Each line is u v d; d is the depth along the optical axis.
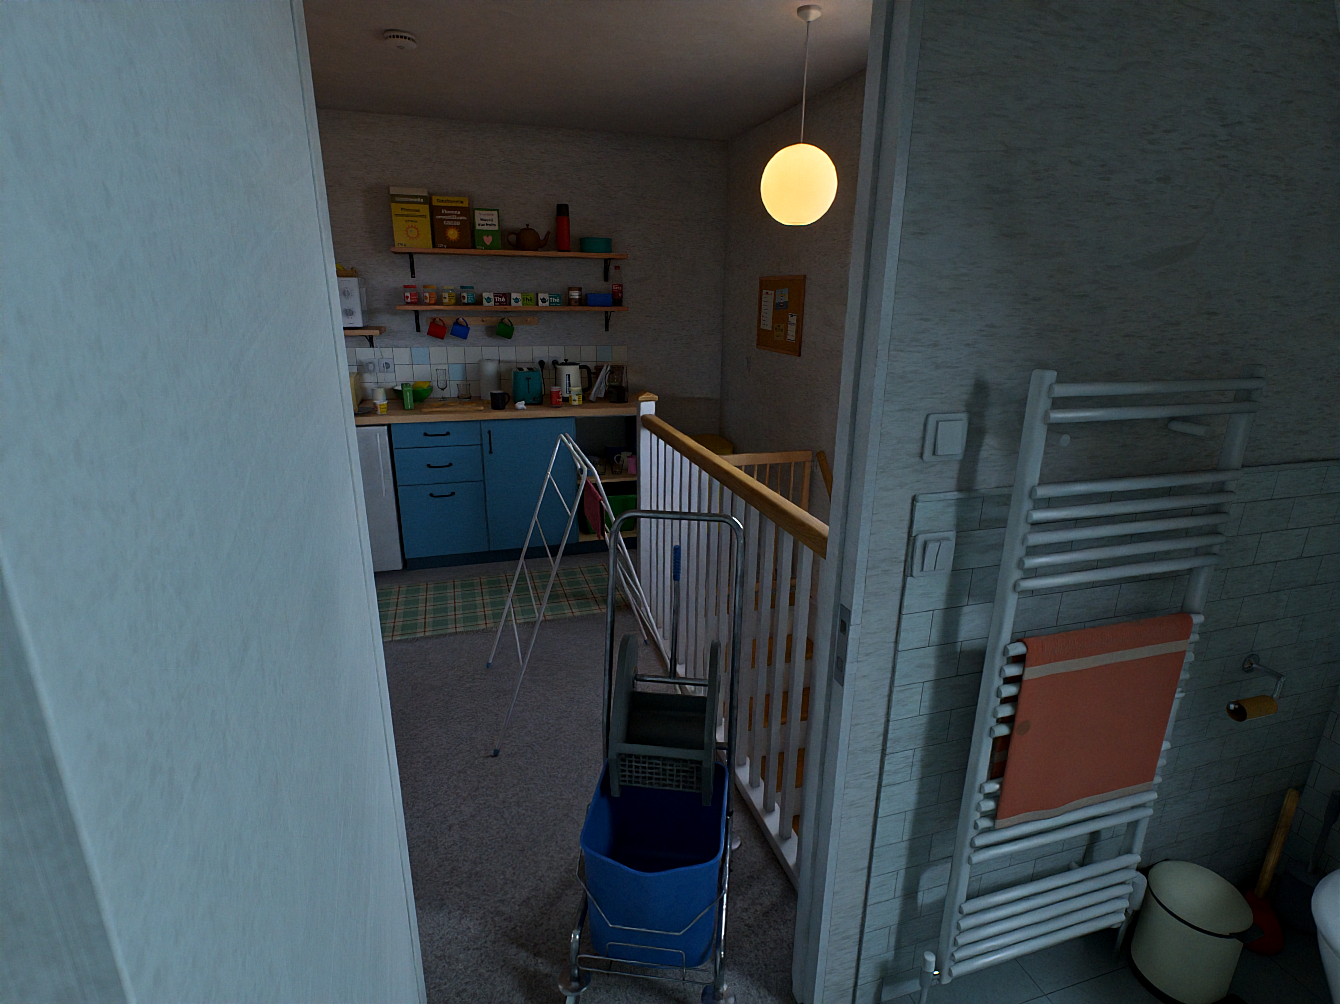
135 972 0.154
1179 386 1.143
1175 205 1.168
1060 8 1.007
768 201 2.355
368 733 0.706
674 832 1.765
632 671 1.705
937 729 1.345
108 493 0.164
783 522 1.742
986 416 1.176
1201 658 1.528
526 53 2.679
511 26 2.407
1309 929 1.716
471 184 3.851
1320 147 1.226
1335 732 1.739
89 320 0.163
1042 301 1.143
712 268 4.390
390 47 2.633
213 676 0.228
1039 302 1.142
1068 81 1.044
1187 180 1.161
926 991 1.442
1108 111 1.079
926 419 1.141
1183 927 1.486
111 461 0.168
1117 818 1.445
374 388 3.659
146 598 0.180
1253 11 1.105
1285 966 1.634
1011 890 1.415
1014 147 1.048
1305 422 1.421
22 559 0.127
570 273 4.142
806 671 3.499
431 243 3.749
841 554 1.220
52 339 0.145
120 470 0.172
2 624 0.124
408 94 3.269
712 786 1.587
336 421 0.697
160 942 0.168
